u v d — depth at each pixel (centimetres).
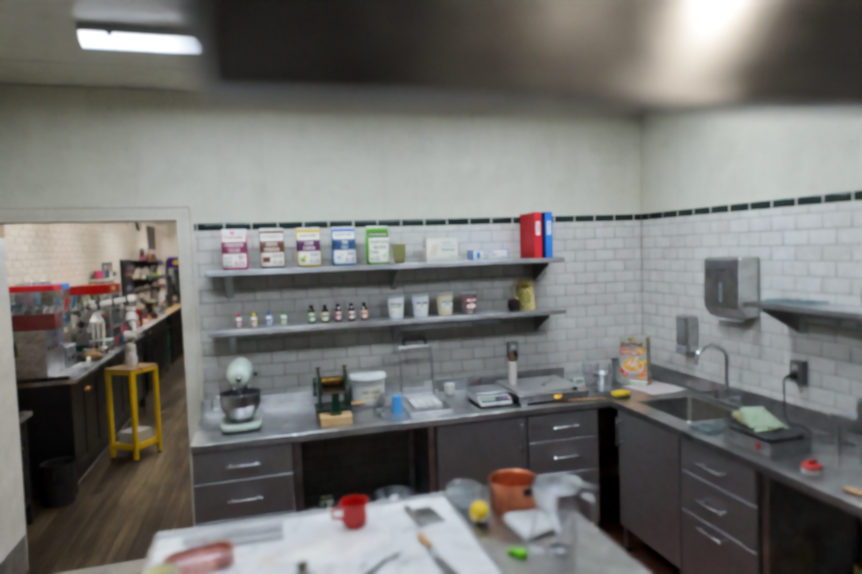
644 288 445.6
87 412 531.6
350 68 70.7
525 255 412.3
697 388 389.1
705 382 381.7
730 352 366.7
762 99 81.1
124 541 411.1
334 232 374.9
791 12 85.6
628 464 361.3
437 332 410.3
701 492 301.2
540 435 363.6
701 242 385.8
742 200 351.8
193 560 196.0
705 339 386.8
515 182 418.7
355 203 391.5
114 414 621.1
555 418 365.5
